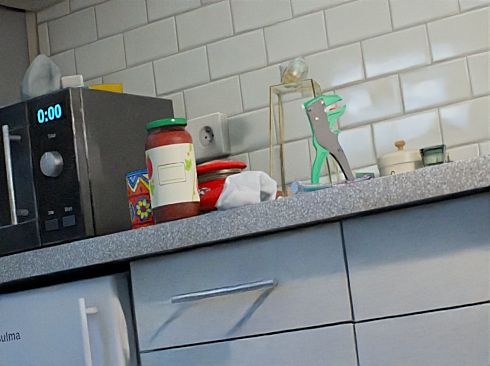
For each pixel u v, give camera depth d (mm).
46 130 2233
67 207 2205
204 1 2632
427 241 1751
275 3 2538
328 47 2473
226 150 2577
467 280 1718
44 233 2234
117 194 2288
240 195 1882
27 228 2257
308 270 1855
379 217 1792
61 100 2215
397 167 2235
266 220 1849
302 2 2503
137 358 2082
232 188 1907
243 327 1916
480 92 2296
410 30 2375
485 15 2292
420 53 2364
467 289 1718
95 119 2260
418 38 2366
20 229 2266
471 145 2306
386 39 2402
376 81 2413
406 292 1768
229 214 1884
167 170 1990
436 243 1744
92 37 2797
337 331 1828
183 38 2661
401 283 1773
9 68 2829
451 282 1731
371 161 2418
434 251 1745
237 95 2585
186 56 2657
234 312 1925
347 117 2447
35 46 2896
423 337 1753
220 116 2575
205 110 2628
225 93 2601
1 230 2292
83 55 2810
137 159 2364
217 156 2612
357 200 1768
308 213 1811
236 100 2587
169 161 1991
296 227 1896
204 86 2630
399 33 2387
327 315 1837
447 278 1734
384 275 1787
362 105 2429
